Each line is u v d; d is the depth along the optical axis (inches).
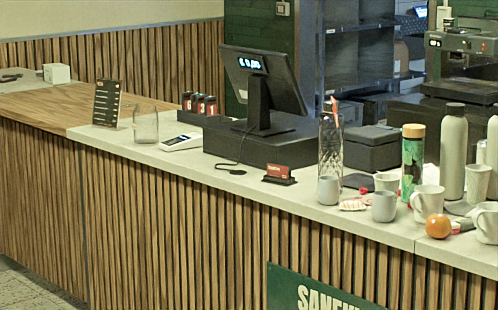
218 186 121.53
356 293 107.46
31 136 166.87
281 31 238.06
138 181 139.49
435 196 100.34
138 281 144.69
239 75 130.88
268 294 119.61
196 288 133.19
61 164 159.85
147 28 239.22
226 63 131.52
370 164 121.77
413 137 106.73
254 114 128.09
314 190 114.97
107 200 147.66
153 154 133.39
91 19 227.45
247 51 125.89
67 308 171.82
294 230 113.96
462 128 107.60
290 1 233.62
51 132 154.87
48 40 220.45
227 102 260.30
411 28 280.46
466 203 107.30
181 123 153.45
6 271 190.17
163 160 130.36
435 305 98.42
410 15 307.19
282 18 236.91
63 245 164.73
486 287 92.70
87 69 229.46
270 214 117.43
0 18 211.38
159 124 152.88
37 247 173.56
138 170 138.94
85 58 228.70
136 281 145.16
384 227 100.93
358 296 107.29
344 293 108.54
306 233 112.30
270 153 122.61
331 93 263.32
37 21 217.80
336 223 105.57
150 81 242.55
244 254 123.05
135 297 146.93
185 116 152.98
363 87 271.80
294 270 115.29
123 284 148.50
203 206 127.74
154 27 240.61
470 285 94.66
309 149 125.50
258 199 115.62
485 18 183.24
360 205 106.57
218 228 126.49
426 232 97.18
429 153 177.07
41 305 173.16
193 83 252.11
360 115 276.47
